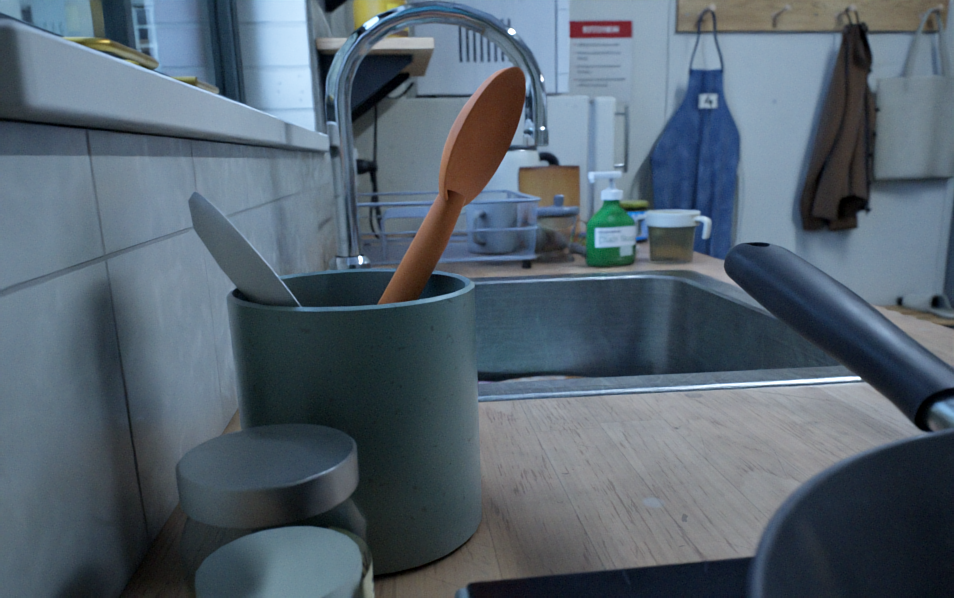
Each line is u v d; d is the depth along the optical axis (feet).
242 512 0.717
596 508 1.176
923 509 0.602
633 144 8.417
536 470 1.321
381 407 0.937
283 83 3.873
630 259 3.741
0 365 0.707
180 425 1.258
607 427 1.522
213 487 0.719
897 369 0.772
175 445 1.226
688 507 1.174
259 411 0.973
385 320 0.915
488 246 3.759
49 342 0.810
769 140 8.574
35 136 0.803
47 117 0.746
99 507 0.913
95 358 0.928
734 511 1.158
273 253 2.263
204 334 1.438
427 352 0.954
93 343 0.925
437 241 1.136
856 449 1.387
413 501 0.983
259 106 3.886
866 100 8.080
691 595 0.657
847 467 0.578
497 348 3.364
